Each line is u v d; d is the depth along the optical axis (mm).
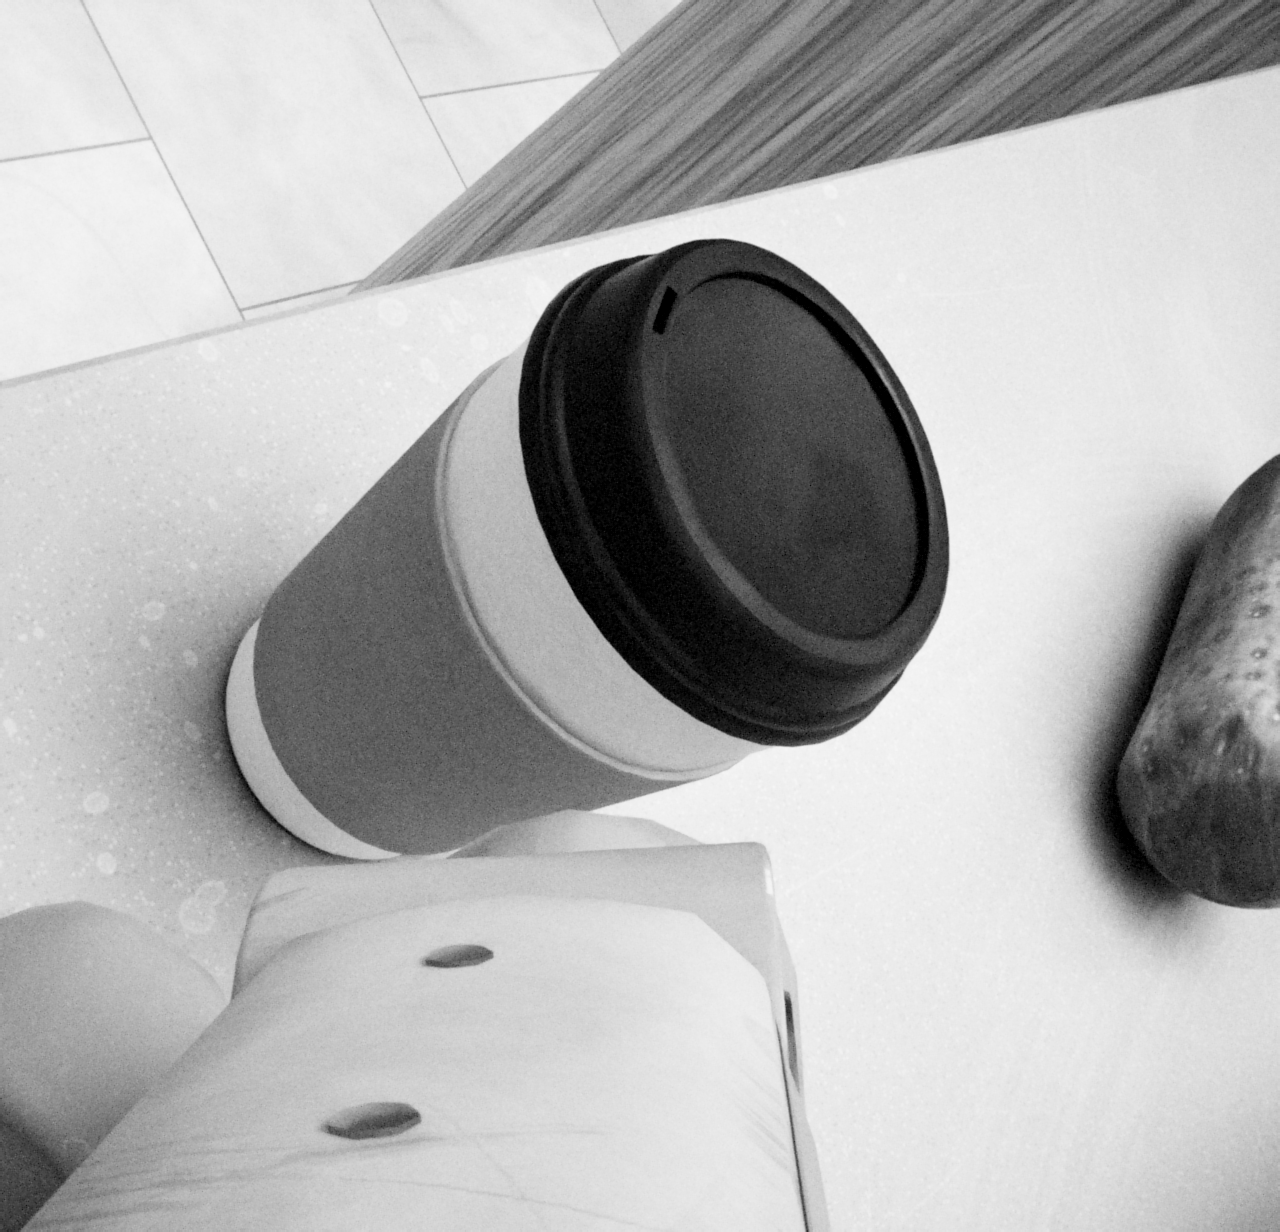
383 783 272
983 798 420
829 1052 362
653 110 1101
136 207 1494
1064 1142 396
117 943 143
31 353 1385
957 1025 388
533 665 240
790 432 245
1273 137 651
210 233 1533
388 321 355
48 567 291
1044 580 465
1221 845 416
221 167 1565
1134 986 431
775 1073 59
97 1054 134
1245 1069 447
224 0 1634
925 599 249
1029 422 486
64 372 306
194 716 299
